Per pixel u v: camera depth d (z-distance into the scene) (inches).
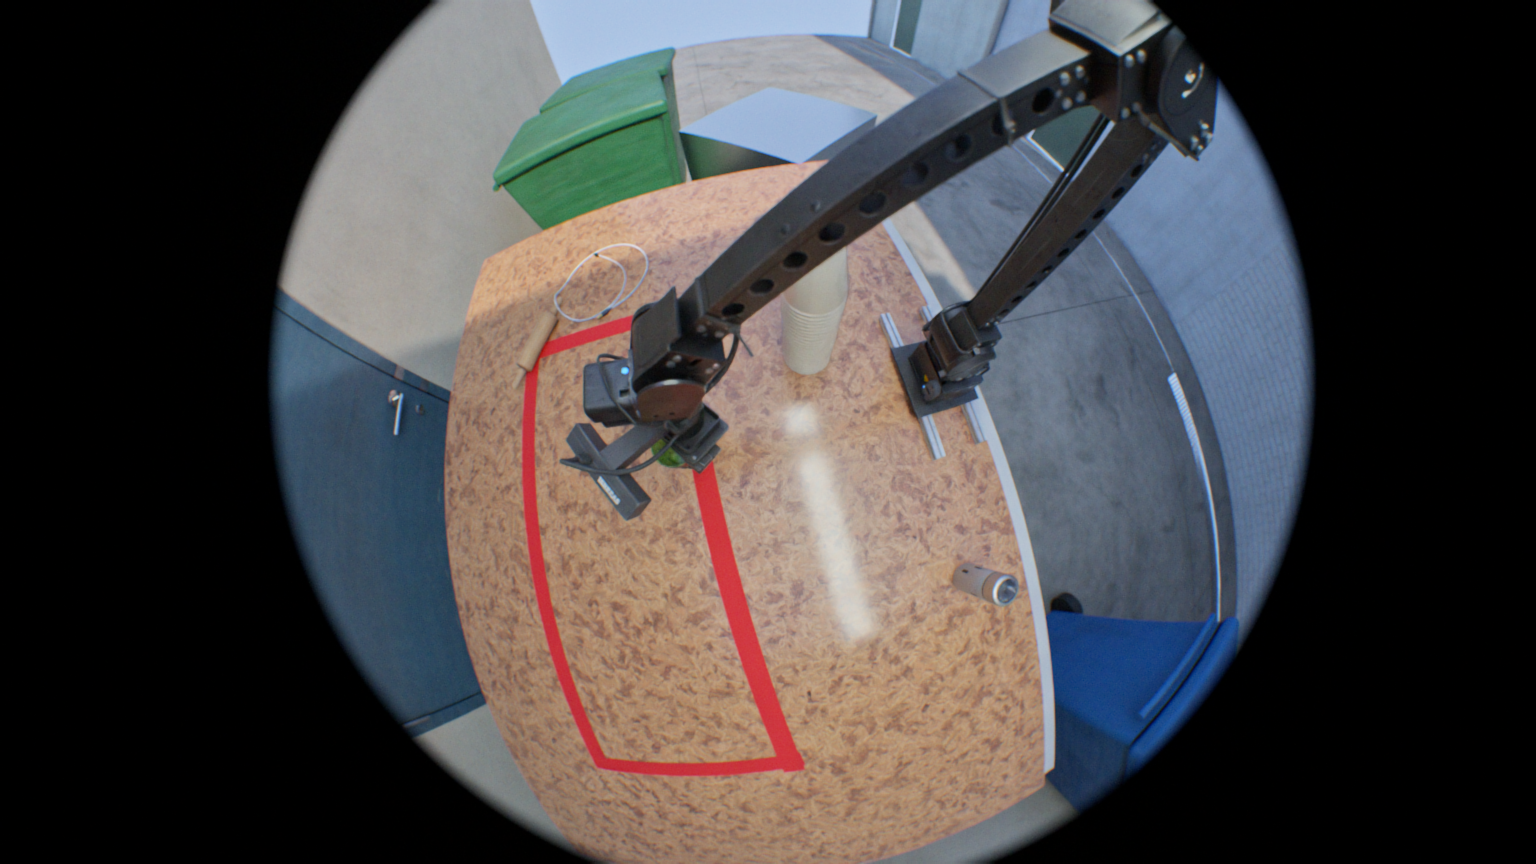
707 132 39.31
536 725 11.20
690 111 107.52
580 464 10.75
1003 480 20.03
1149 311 72.99
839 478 20.19
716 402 22.00
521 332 24.20
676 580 17.54
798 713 14.08
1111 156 5.06
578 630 15.52
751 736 13.21
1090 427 57.55
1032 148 109.03
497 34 22.70
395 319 18.45
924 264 72.92
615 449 12.31
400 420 17.23
